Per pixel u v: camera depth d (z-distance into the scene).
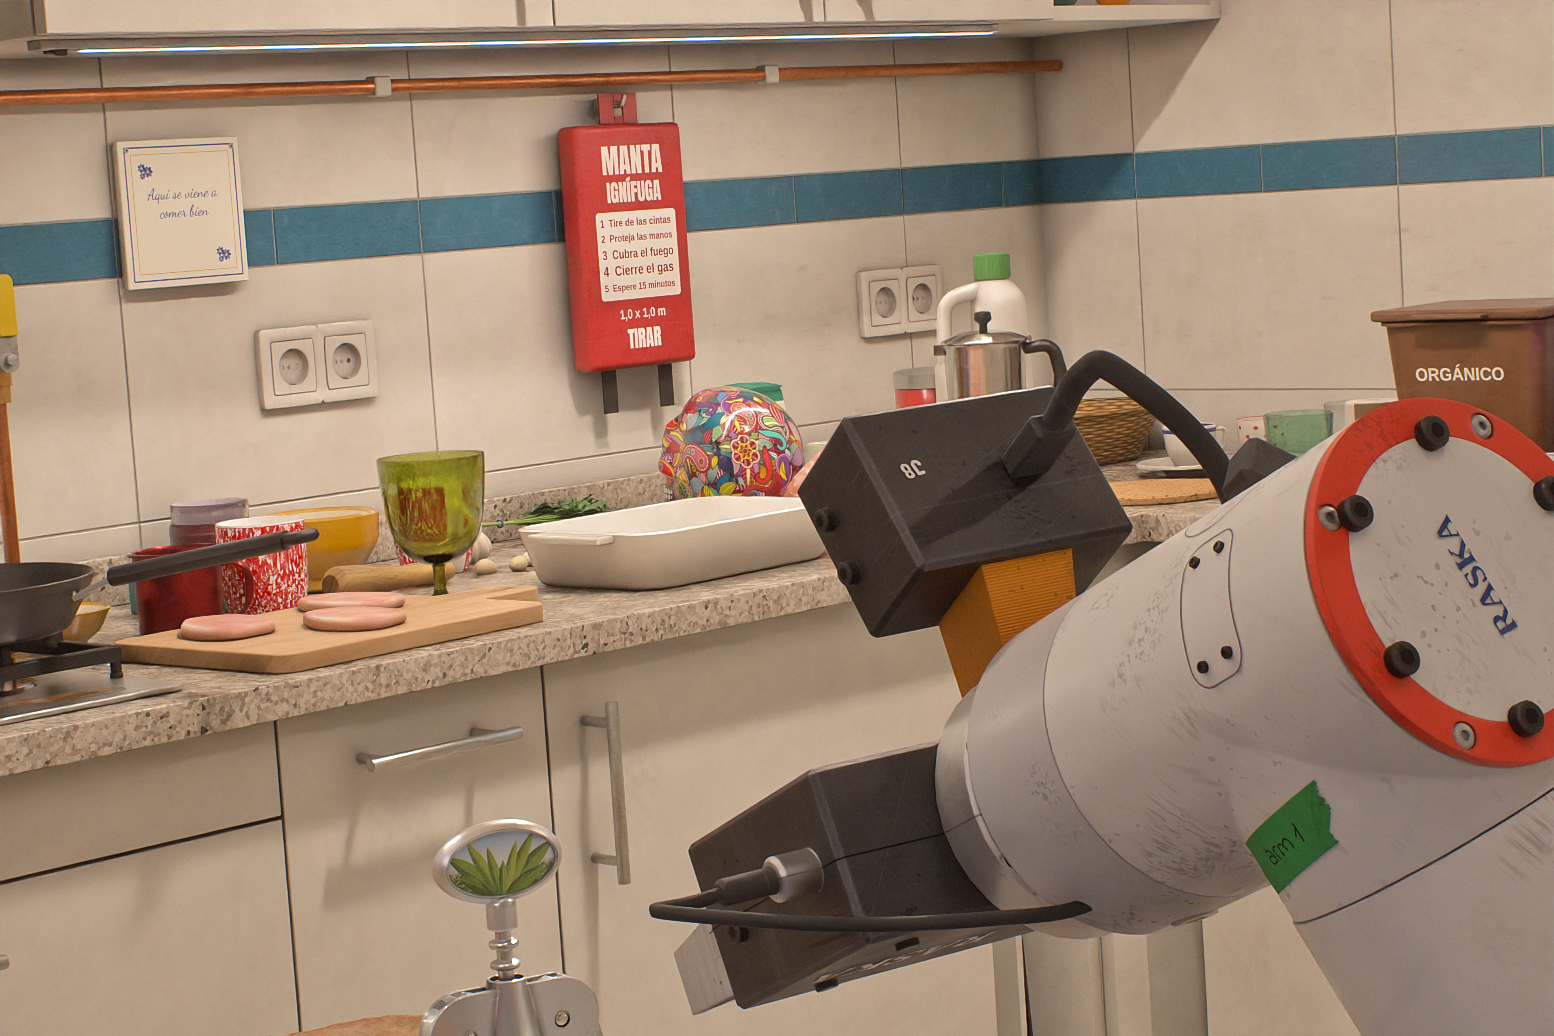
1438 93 3.855
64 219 3.193
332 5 3.015
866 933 0.743
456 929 2.826
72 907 2.538
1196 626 0.667
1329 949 0.668
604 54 3.715
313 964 2.713
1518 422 3.581
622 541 3.062
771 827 0.770
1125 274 4.213
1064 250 4.278
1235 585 0.656
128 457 3.255
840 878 0.747
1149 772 0.688
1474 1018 0.647
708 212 3.843
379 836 2.761
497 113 3.599
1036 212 4.289
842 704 3.182
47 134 3.176
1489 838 0.644
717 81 3.783
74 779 2.536
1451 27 3.831
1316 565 0.632
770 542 3.170
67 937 2.535
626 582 3.078
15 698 2.599
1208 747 0.670
